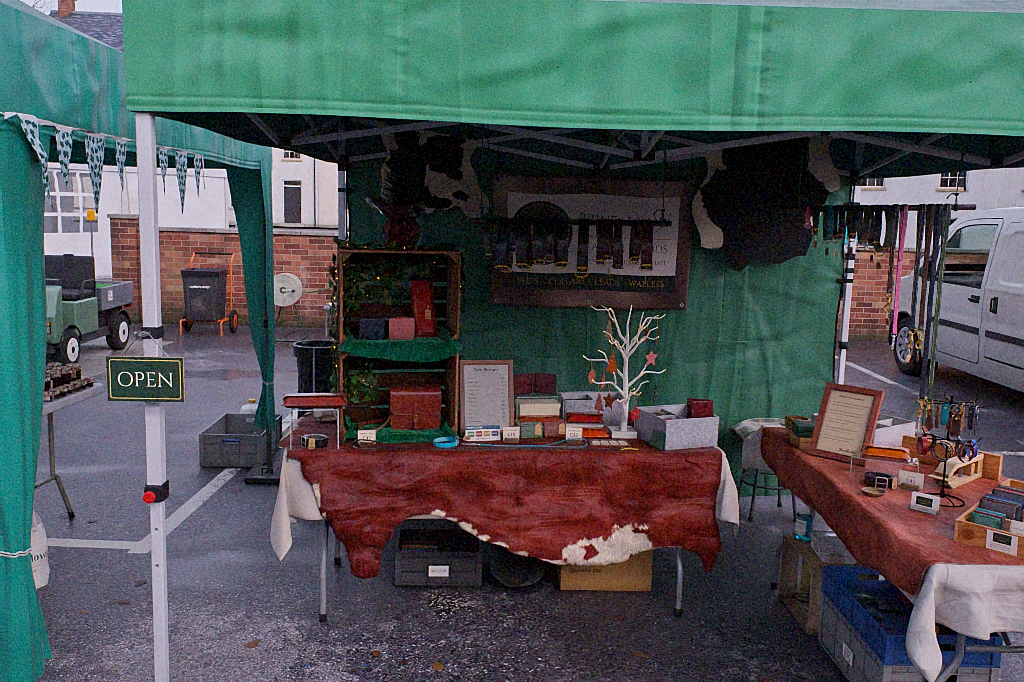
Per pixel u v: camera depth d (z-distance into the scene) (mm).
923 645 2616
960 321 8874
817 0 2438
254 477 5612
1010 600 2676
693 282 5322
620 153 3741
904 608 3586
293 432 3934
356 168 5181
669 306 5299
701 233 5201
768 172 5165
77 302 9125
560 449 3768
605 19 2198
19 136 2556
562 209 5195
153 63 2198
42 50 2690
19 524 2635
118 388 2290
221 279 11429
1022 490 2997
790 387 5432
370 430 3756
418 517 3734
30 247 2627
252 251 5567
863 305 12558
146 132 2238
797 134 3729
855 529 3168
